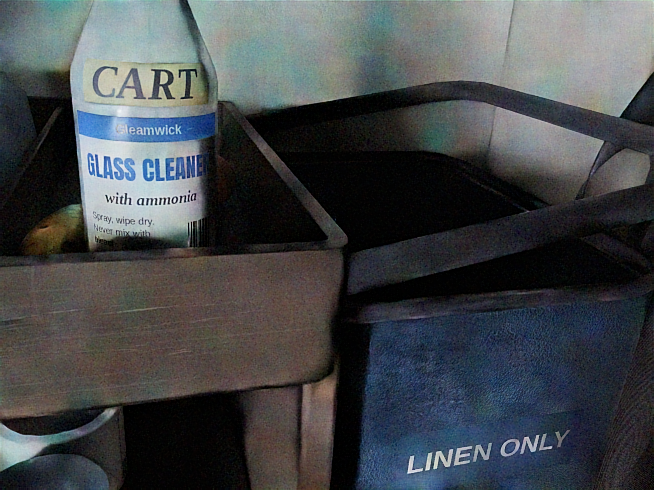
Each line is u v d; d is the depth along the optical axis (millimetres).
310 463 384
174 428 664
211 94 337
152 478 593
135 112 312
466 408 462
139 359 313
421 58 918
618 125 544
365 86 909
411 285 886
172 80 313
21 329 288
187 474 601
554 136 850
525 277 644
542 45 866
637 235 711
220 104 743
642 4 691
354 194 801
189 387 328
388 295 881
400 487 473
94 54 308
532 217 378
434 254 360
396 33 891
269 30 837
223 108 739
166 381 323
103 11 307
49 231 382
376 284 356
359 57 889
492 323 436
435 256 360
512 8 929
